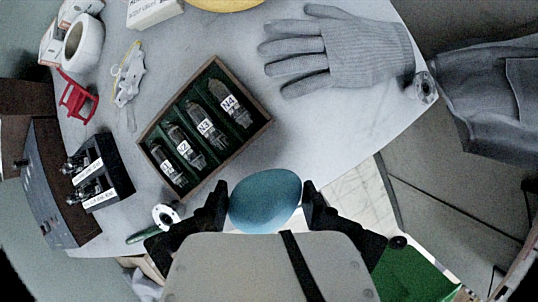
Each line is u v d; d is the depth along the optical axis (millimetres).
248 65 223
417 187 628
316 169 220
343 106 221
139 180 221
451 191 390
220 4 156
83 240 154
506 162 120
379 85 222
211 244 73
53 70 227
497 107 138
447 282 324
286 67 204
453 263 338
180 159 207
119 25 227
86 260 310
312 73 223
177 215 183
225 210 137
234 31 224
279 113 222
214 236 80
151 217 220
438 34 279
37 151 138
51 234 134
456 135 333
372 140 220
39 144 146
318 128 221
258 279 53
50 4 134
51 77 227
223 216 128
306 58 203
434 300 274
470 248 246
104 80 225
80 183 179
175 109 209
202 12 225
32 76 194
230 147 213
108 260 432
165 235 85
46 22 153
